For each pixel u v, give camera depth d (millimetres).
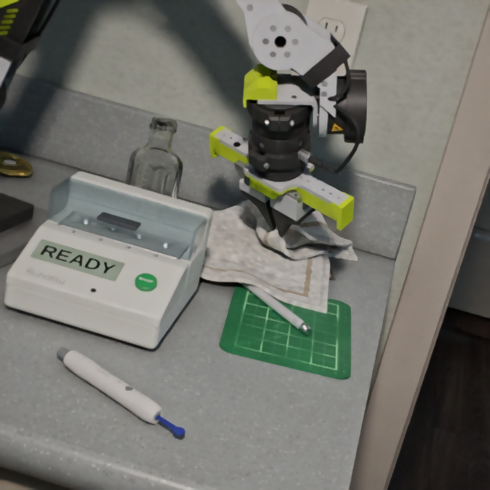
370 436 1379
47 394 799
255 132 999
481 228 3202
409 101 1222
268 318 1022
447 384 3002
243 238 1163
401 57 1205
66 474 742
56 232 938
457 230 1255
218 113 1267
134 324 887
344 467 805
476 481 2536
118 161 1291
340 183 1252
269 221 1105
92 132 1283
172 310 926
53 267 905
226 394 867
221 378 890
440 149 1237
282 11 927
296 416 861
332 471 796
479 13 1172
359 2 1191
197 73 1254
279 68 943
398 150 1246
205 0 1220
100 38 1259
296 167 1024
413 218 1273
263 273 1111
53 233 936
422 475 2500
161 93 1271
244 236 1170
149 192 998
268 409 860
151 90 1271
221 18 1225
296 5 1204
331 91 952
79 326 898
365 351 1012
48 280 892
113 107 1267
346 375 948
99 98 1275
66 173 1281
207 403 845
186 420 813
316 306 1069
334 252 1239
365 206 1257
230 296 1055
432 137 1233
